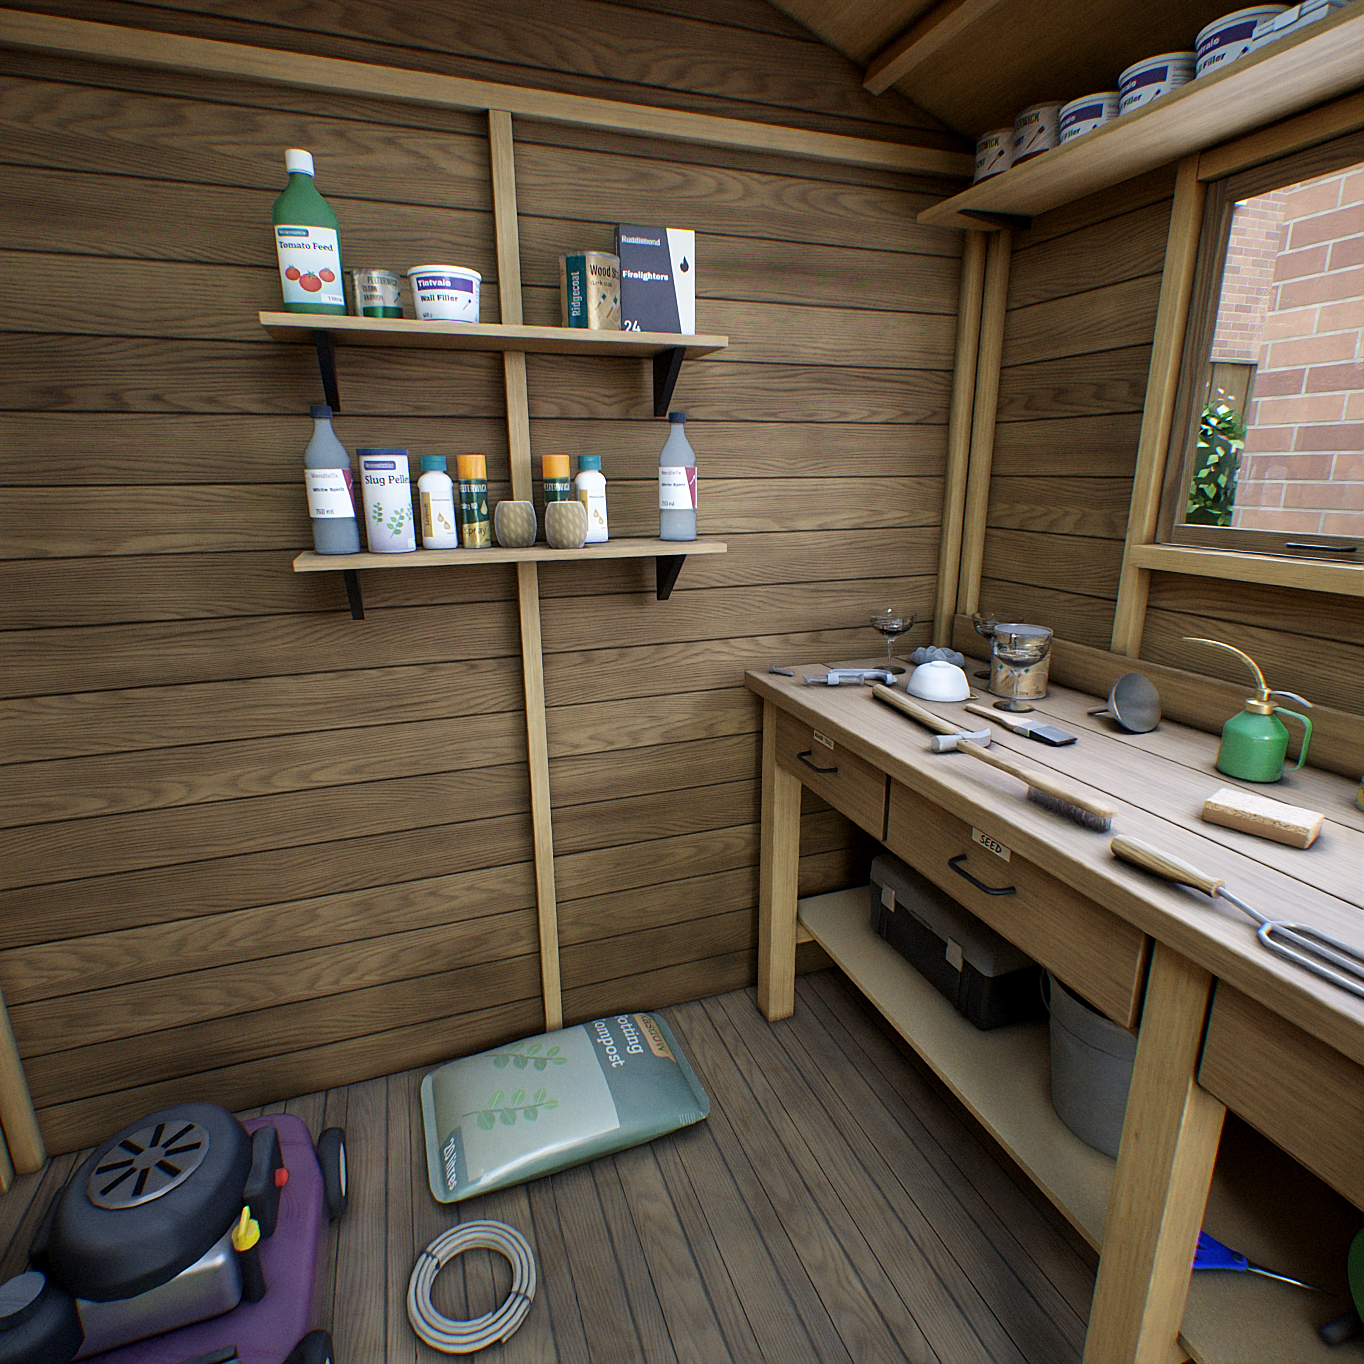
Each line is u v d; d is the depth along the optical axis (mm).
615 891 1854
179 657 1425
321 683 1518
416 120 1347
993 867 1089
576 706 1707
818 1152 1560
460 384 1472
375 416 1437
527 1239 1387
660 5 1430
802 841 2006
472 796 1677
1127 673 1475
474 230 1417
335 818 1590
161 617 1399
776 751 1717
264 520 1417
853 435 1774
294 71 1247
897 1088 1719
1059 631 1689
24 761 1382
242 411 1365
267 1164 1193
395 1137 1601
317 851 1594
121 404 1304
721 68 1491
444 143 1369
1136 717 1373
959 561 1958
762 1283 1310
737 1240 1383
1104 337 1515
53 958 1476
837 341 1706
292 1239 1221
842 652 1906
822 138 1554
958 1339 1224
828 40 1530
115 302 1269
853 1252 1361
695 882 1925
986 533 1870
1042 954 1016
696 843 1898
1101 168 1344
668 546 1476
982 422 1800
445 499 1414
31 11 1153
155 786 1463
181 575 1394
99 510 1330
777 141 1527
